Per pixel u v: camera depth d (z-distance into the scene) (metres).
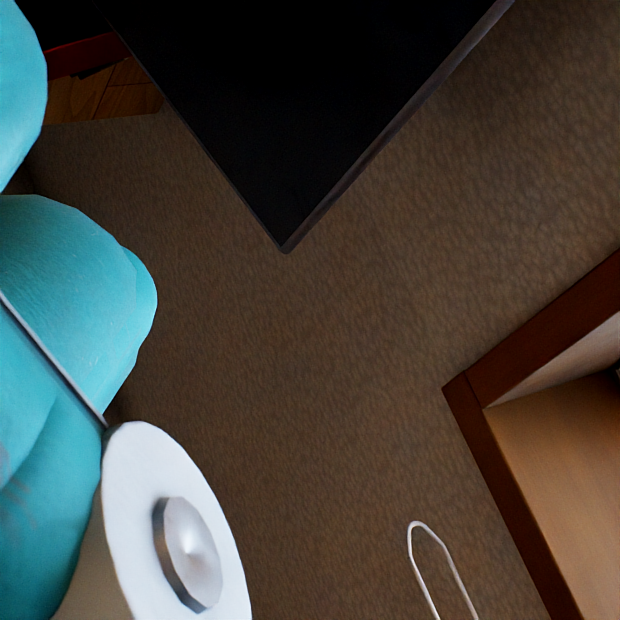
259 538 0.781
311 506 0.712
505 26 0.490
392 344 0.606
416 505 0.615
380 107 0.408
